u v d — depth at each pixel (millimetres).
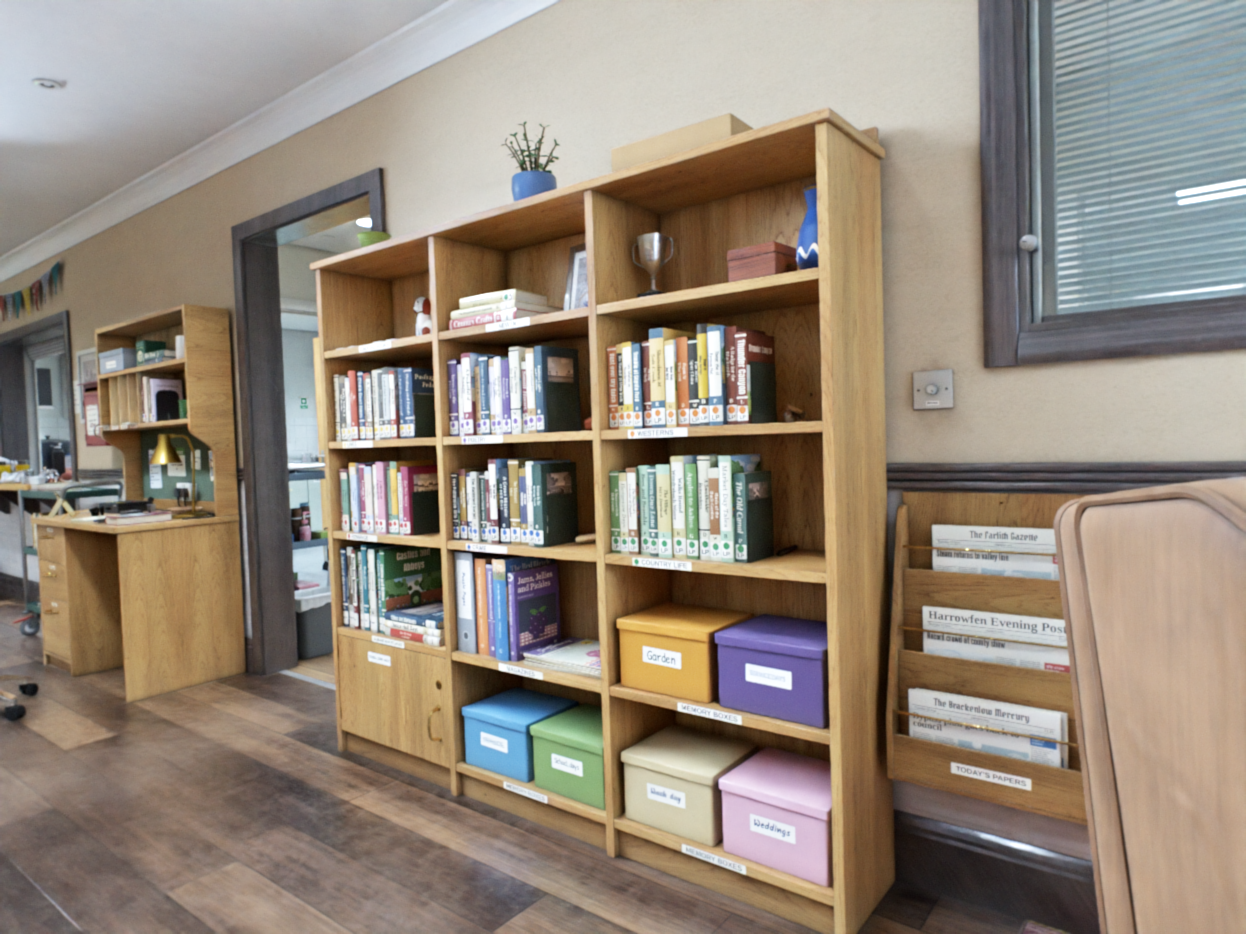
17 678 3446
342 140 3107
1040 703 1560
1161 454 1504
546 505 2127
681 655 1854
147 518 3469
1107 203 1598
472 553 2301
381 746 2619
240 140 3530
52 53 2779
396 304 2892
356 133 3048
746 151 1698
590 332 1945
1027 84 1637
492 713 2292
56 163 3820
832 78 1867
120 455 4648
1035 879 1660
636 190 1940
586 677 2050
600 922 1720
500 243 2412
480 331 2196
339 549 2728
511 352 2158
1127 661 548
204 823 2241
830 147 1561
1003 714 1575
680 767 1875
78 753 2801
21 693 3540
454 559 2355
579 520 2388
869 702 1716
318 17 2604
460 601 2339
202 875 1966
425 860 2001
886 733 1710
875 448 1751
